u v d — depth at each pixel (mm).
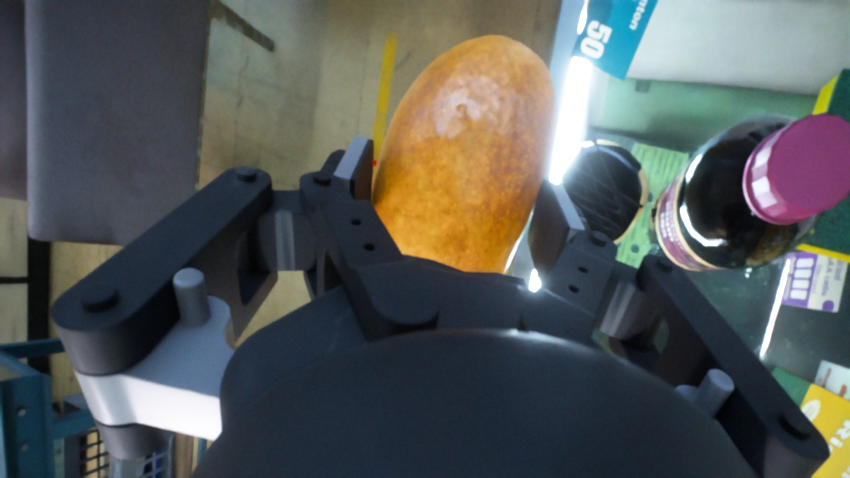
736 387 79
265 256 107
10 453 879
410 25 1351
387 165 143
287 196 110
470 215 130
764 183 162
